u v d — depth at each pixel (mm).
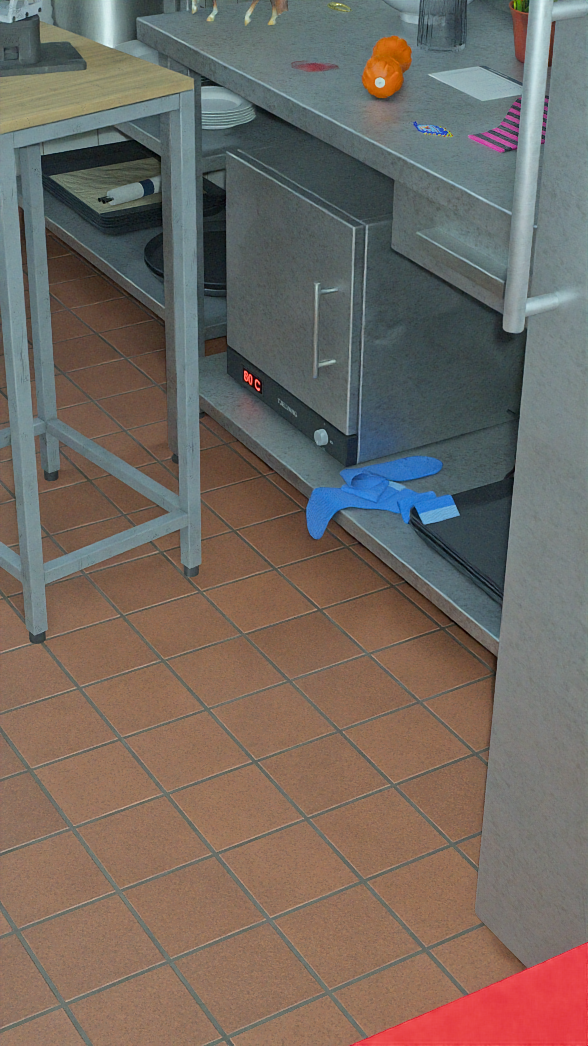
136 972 2241
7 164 2448
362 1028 2165
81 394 3650
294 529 3191
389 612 2962
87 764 2601
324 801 2535
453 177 2312
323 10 3032
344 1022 2172
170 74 2621
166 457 3420
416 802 2536
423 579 2685
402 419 2991
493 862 2196
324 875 2401
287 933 2304
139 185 3968
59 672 2800
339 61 2767
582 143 1689
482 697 2758
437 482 2943
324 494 2897
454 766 2608
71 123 2493
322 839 2464
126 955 2266
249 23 2953
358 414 2937
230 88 2753
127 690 2761
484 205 2246
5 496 3280
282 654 2851
